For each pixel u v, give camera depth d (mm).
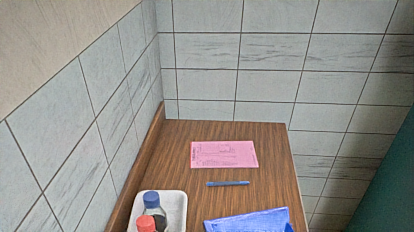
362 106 952
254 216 569
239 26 833
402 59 841
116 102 593
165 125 971
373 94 921
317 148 1083
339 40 827
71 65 415
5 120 299
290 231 598
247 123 965
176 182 762
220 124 965
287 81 925
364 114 971
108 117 559
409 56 834
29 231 351
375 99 931
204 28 847
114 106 584
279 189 731
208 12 817
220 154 840
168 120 994
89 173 497
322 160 1117
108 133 564
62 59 392
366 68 870
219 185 747
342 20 792
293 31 825
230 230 583
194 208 693
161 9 825
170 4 814
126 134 666
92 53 475
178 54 907
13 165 316
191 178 772
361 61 859
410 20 773
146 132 831
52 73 372
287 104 978
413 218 856
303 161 1131
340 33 815
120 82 606
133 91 692
